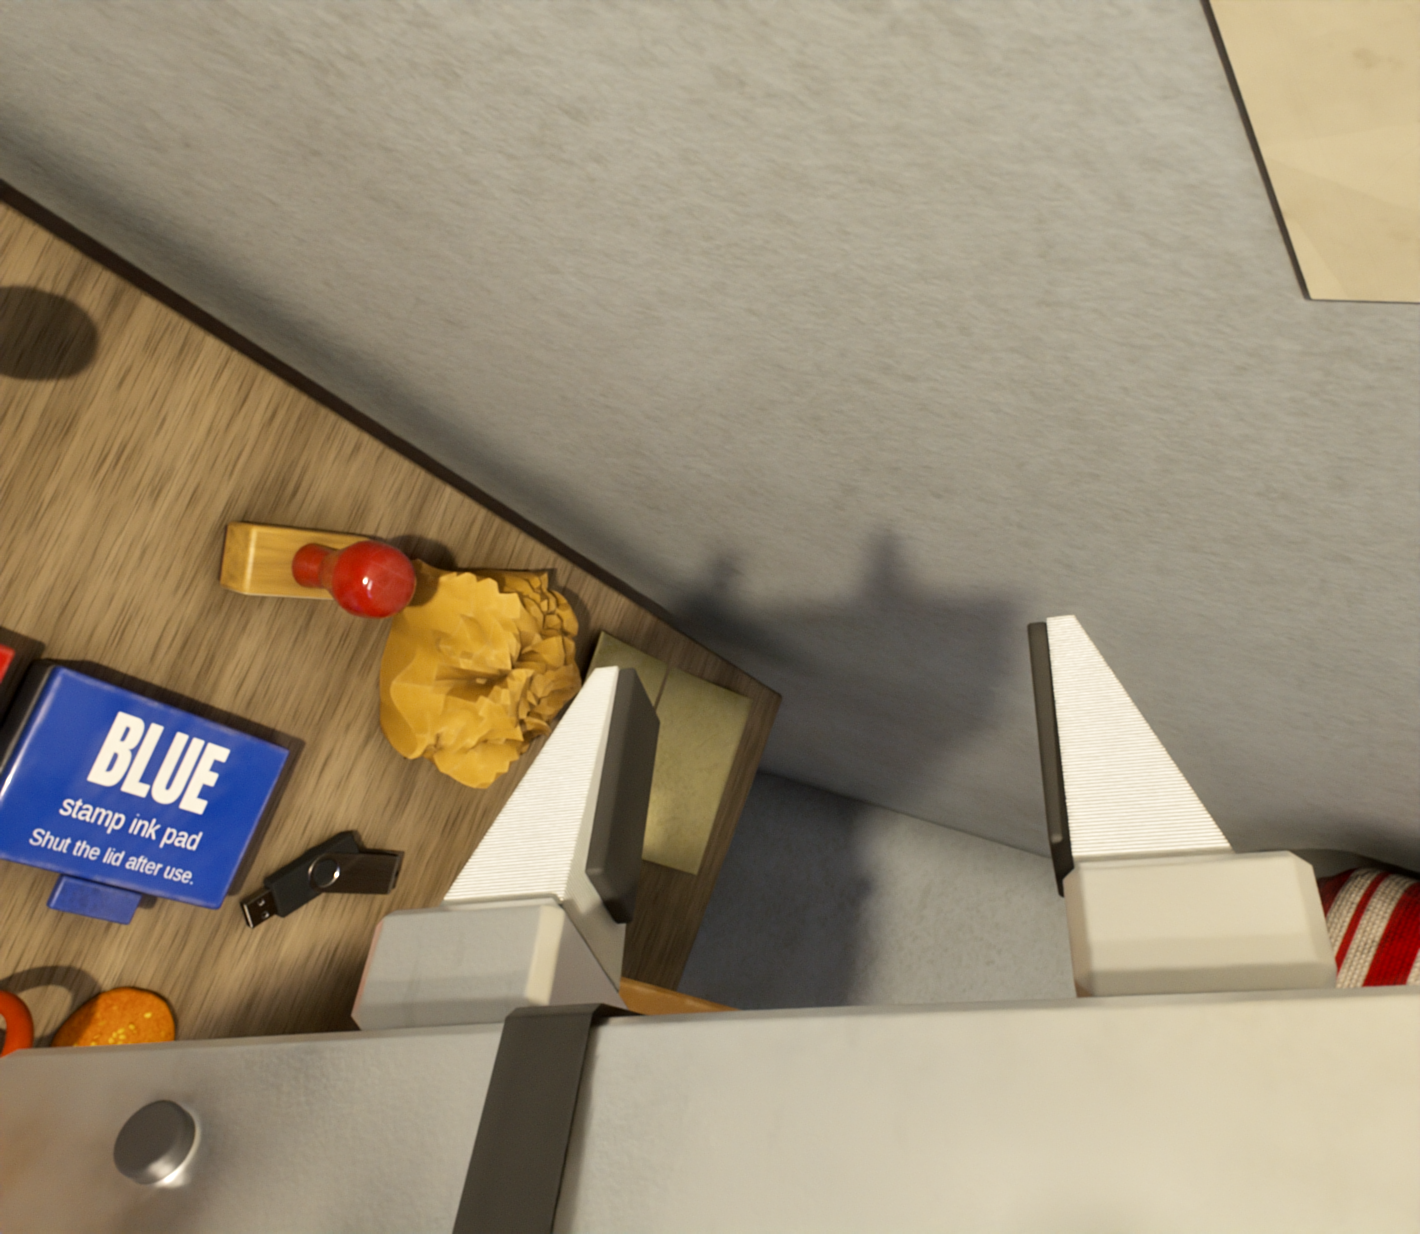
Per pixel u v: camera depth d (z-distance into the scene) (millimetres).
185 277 533
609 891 137
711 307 378
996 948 1313
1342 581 404
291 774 572
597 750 143
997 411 376
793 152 289
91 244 537
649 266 368
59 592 486
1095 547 451
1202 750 668
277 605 553
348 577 500
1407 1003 91
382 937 129
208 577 529
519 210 365
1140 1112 91
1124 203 265
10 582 473
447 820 642
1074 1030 95
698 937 1497
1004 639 603
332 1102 107
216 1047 114
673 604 798
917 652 688
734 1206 93
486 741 589
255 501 538
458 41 297
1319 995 93
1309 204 243
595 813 140
